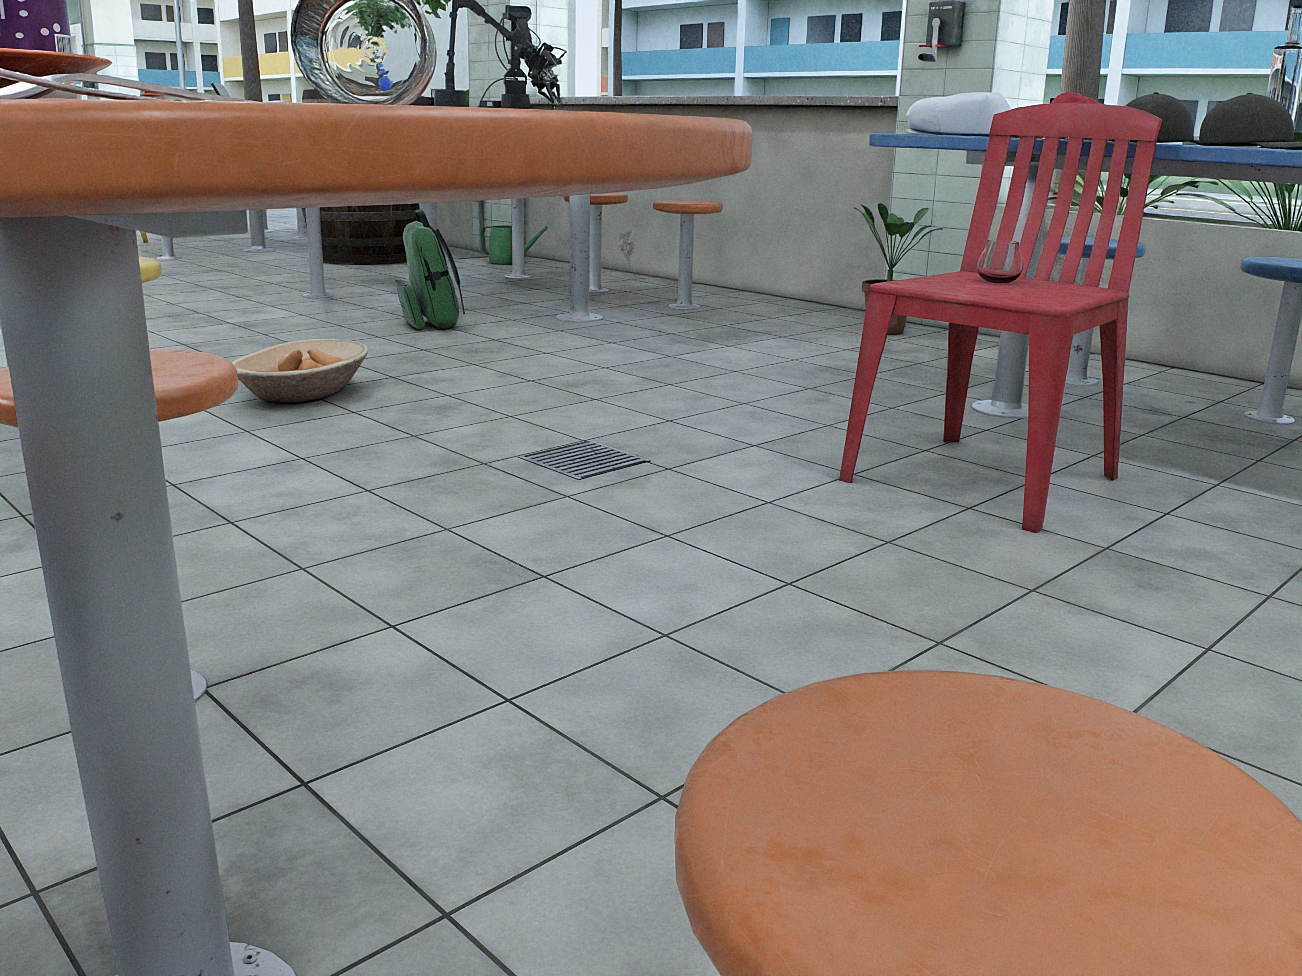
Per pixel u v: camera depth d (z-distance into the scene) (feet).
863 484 7.821
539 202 20.247
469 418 9.304
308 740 4.413
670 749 4.425
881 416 9.709
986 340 13.480
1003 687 1.977
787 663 5.166
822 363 11.862
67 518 2.326
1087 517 7.253
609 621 5.560
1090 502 7.555
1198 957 1.323
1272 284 11.247
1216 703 4.865
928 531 6.927
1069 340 6.747
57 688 4.743
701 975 3.230
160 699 2.542
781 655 5.244
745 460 8.316
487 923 3.422
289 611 5.572
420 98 14.237
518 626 5.479
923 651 5.315
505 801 4.053
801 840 1.543
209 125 1.051
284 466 7.902
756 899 1.413
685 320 14.289
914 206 14.143
